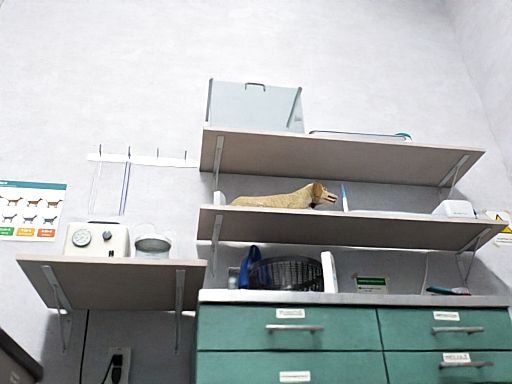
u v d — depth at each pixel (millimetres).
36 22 2244
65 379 1439
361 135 1853
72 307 1515
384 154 1885
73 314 1545
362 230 1724
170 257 1714
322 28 2594
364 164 1939
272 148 1821
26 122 1925
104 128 1976
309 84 2336
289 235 1737
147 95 2115
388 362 1187
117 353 1468
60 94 2033
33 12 2278
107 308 1535
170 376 1497
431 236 1789
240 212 1576
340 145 1823
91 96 2057
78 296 1432
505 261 1960
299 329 1151
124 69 2176
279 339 1171
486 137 2348
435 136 2289
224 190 1911
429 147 1857
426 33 2738
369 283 1795
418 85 2473
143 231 1752
